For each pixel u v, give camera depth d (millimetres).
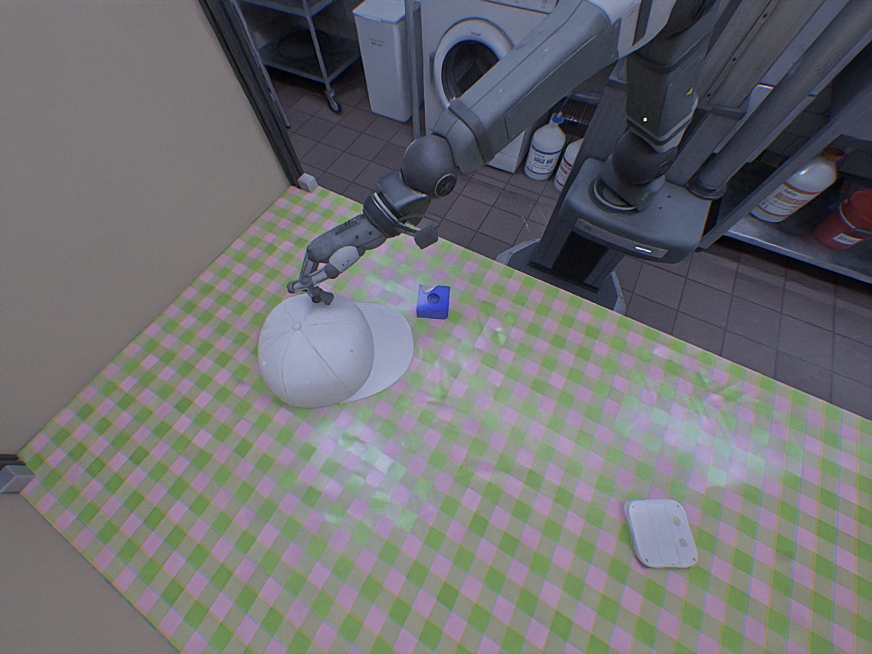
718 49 582
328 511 466
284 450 504
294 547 448
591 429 503
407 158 397
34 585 377
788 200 1353
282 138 654
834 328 1399
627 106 581
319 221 705
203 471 494
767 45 550
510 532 448
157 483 489
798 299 1464
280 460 497
